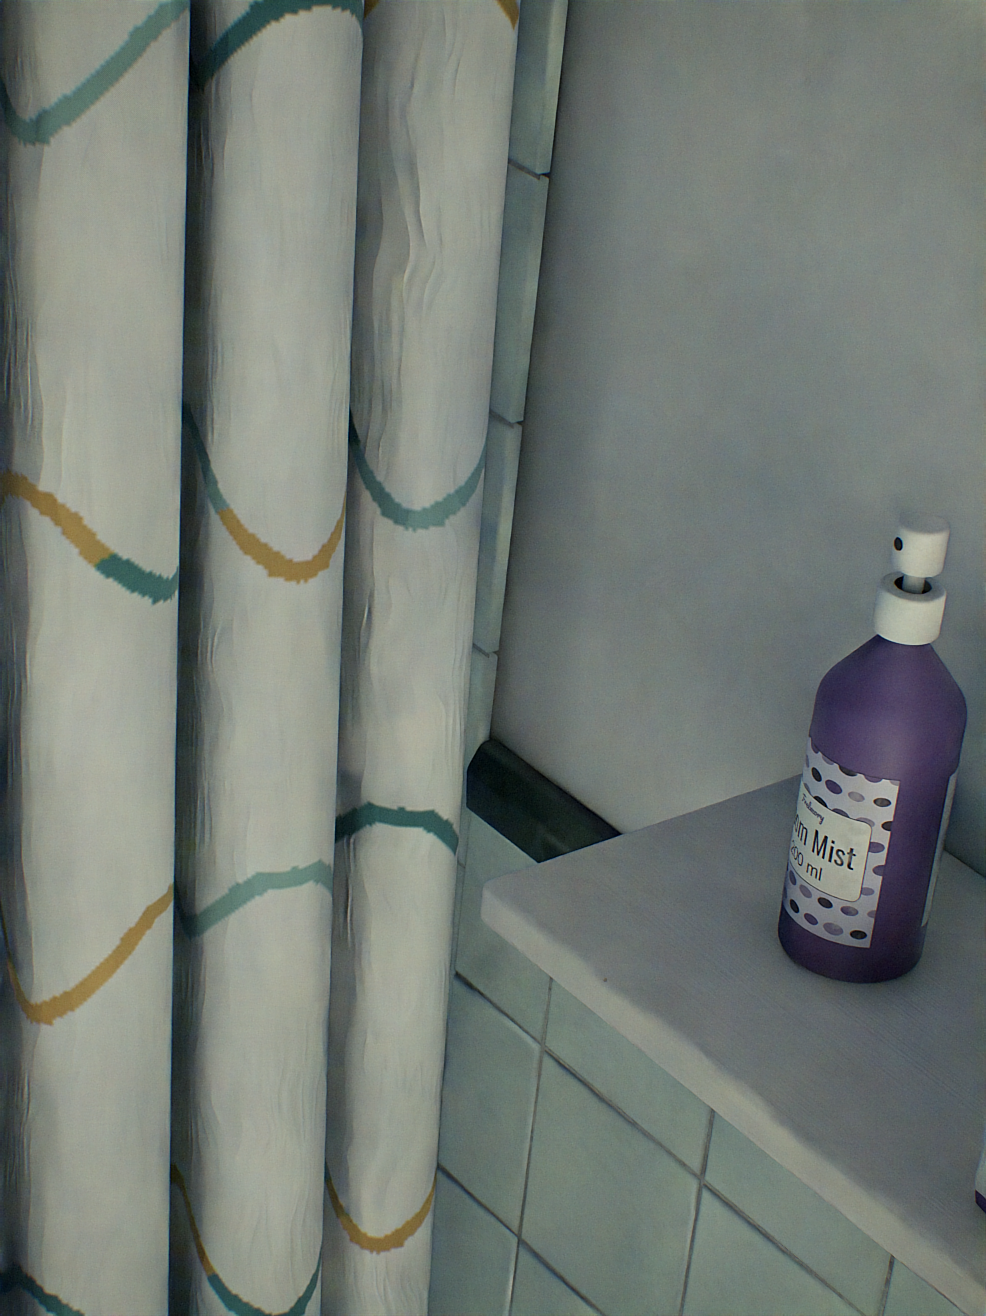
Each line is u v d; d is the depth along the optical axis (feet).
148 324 3.829
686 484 4.215
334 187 3.895
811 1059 3.550
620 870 3.848
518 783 4.626
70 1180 4.337
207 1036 4.443
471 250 4.108
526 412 4.456
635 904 3.787
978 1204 3.346
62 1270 4.405
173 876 4.256
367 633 4.378
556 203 4.292
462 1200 5.029
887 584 3.515
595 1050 4.638
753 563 4.144
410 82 4.011
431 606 4.338
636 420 4.266
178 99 3.744
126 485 3.904
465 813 4.760
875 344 3.865
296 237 3.897
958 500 3.815
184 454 4.165
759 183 3.961
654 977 3.659
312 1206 4.609
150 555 3.975
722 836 3.936
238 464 4.037
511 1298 4.995
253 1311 4.629
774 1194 4.378
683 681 4.320
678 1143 4.529
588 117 4.195
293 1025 4.426
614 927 3.740
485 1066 4.882
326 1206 4.865
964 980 3.714
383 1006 4.635
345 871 4.573
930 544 3.462
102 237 3.743
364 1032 4.662
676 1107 4.512
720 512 4.173
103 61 3.647
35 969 4.201
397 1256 4.852
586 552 4.423
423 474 4.246
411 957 4.600
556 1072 4.733
